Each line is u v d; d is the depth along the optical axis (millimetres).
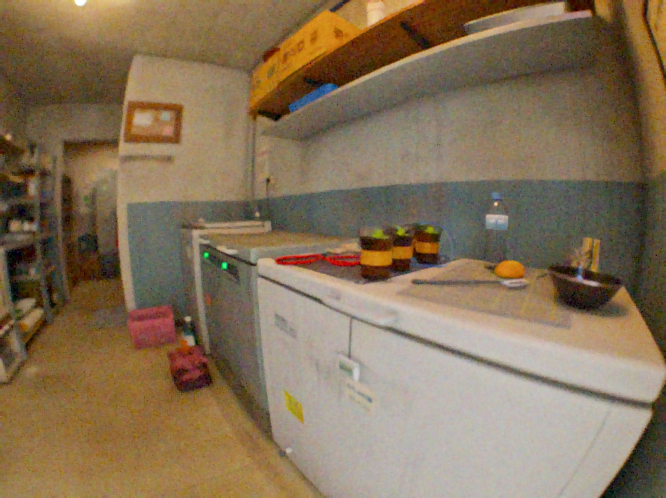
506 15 452
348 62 1038
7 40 628
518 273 534
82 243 3260
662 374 126
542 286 467
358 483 535
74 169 3223
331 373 582
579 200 592
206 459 840
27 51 873
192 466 785
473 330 325
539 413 243
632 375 157
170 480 684
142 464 716
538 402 246
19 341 1046
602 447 165
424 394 388
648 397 134
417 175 1055
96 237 3454
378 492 479
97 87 1877
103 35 1180
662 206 300
